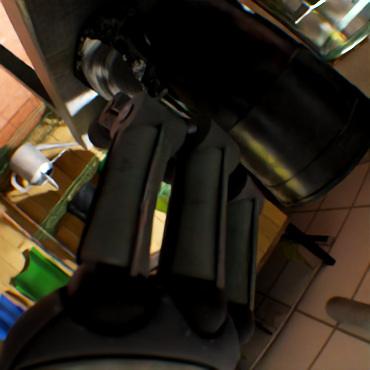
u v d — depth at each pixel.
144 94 0.076
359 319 1.541
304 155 0.379
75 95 0.357
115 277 0.052
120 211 0.061
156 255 0.950
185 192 0.082
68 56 0.272
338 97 0.361
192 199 0.080
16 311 1.742
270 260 3.568
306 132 0.366
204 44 0.357
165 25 0.357
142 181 0.067
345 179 3.234
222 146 0.092
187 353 0.056
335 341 1.812
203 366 0.060
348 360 1.586
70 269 1.529
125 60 0.262
